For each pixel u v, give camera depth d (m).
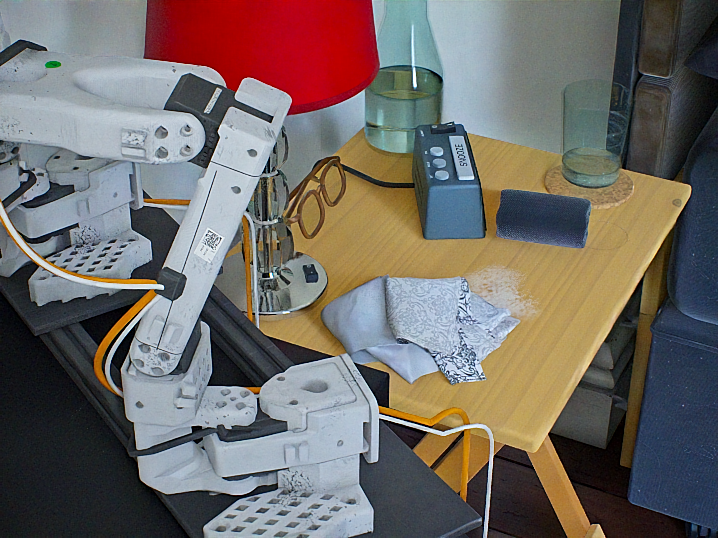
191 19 1.087
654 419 1.721
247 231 1.028
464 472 0.852
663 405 1.705
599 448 2.018
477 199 1.365
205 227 0.629
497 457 2.005
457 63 1.831
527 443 1.146
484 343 1.234
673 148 1.581
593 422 1.995
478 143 1.563
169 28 1.106
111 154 0.610
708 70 1.421
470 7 1.781
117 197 0.939
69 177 0.916
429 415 1.180
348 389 0.726
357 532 0.735
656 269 1.682
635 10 1.469
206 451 0.734
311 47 1.095
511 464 1.989
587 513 1.906
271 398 0.719
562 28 1.738
